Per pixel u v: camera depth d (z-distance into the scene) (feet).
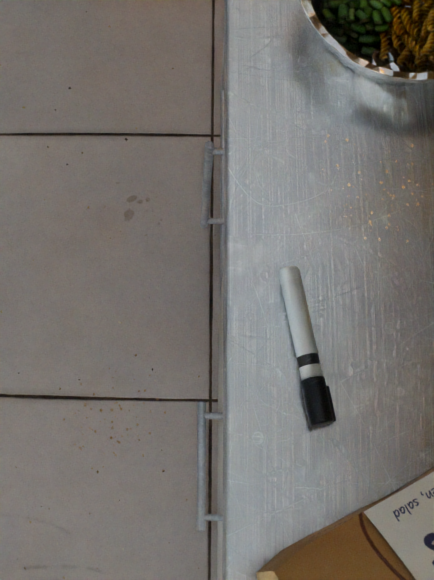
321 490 2.291
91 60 6.005
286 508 2.275
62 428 5.256
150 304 5.503
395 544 1.781
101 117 5.874
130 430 5.268
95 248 5.599
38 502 5.118
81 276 5.541
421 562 1.731
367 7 2.614
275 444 2.324
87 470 5.187
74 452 5.216
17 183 5.713
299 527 2.261
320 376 2.323
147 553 5.055
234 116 2.604
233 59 2.663
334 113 2.619
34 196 5.690
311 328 2.372
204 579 5.021
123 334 5.441
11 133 5.820
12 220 5.636
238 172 2.550
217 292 5.541
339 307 2.441
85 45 6.041
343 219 2.519
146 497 5.153
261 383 2.371
